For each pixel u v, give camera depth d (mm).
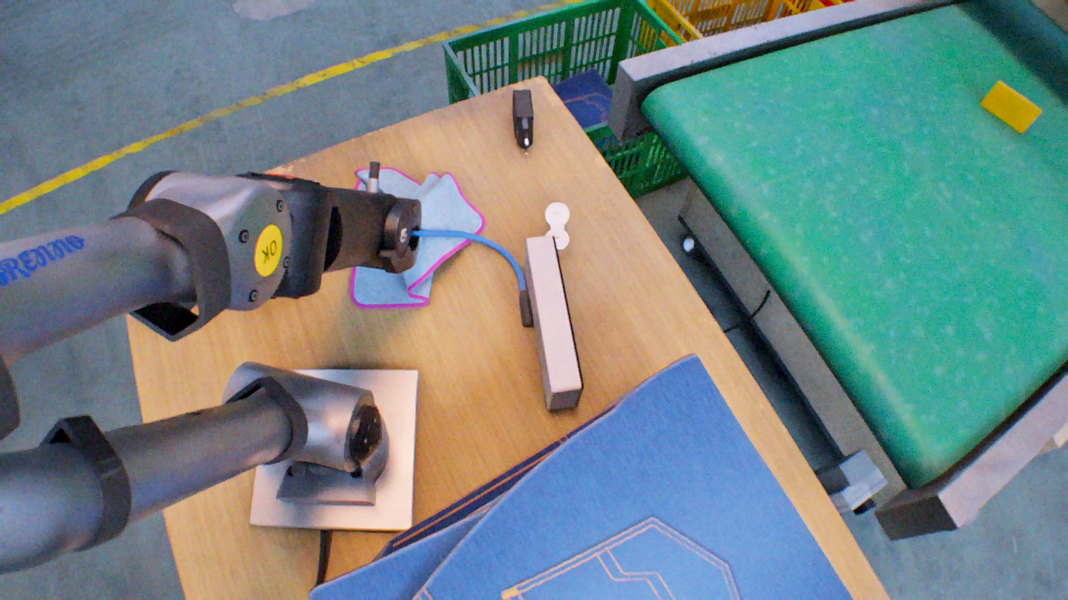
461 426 559
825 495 534
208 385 566
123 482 214
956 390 589
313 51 1896
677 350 604
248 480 524
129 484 216
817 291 647
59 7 2070
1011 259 679
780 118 774
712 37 824
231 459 305
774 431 565
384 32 1947
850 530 1212
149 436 249
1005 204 724
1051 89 867
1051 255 686
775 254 679
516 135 729
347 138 1706
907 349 612
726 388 586
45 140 1698
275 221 288
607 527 432
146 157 1662
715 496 446
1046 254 686
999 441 542
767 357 1414
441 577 410
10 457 176
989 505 1233
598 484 446
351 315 611
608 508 438
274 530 503
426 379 581
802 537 429
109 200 1581
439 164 711
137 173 1631
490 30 1426
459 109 756
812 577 415
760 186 713
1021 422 552
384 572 418
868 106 799
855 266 662
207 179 270
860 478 863
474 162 714
